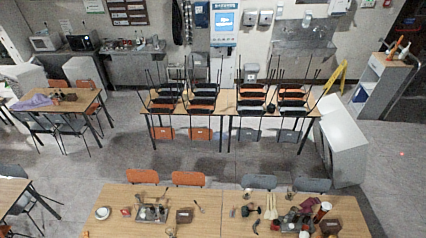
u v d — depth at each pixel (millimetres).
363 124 4035
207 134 3275
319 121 2992
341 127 2767
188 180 2414
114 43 4647
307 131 3234
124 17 4393
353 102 4317
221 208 2113
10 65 4739
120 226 2037
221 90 3527
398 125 3973
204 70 5054
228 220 2026
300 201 2123
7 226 2454
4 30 4198
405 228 2715
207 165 3550
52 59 4703
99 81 4691
